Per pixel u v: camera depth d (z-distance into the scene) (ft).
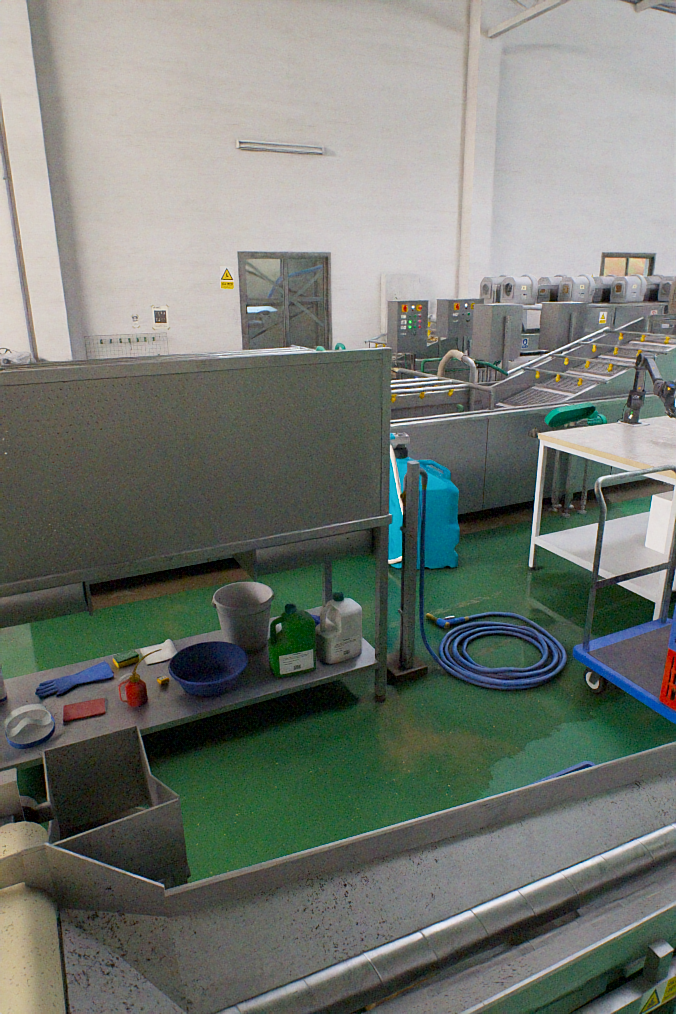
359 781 7.888
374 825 7.244
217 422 7.153
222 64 26.972
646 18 35.267
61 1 24.002
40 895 2.992
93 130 25.662
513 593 12.554
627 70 35.693
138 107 26.106
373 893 3.507
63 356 26.809
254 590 9.820
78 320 27.408
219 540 7.566
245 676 8.858
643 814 4.357
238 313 30.259
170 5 25.553
